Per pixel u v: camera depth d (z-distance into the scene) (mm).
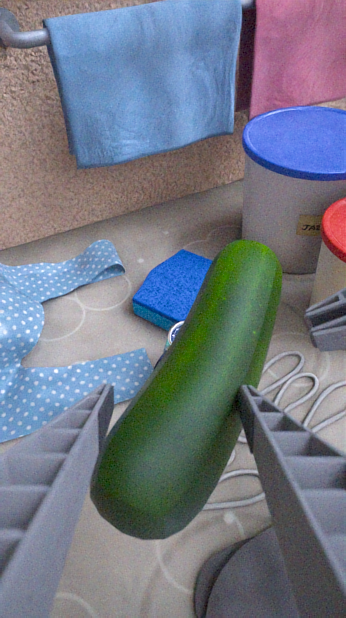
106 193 598
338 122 492
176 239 580
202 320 194
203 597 301
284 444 127
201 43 447
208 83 479
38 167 533
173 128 493
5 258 566
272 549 315
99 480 149
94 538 333
